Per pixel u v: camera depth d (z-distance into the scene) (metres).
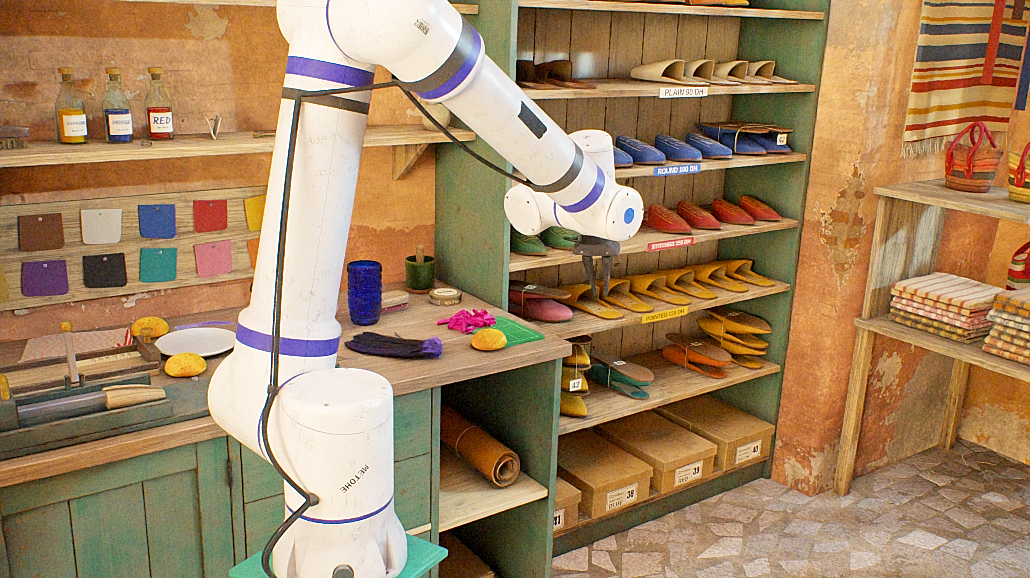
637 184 2.898
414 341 1.990
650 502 2.857
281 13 1.373
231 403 1.407
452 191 2.403
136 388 1.614
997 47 2.798
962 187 2.765
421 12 1.229
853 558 2.719
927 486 3.163
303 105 1.337
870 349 2.938
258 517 1.727
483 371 1.937
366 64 1.356
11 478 1.436
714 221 2.728
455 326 2.125
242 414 1.383
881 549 2.772
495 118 1.399
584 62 2.654
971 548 2.795
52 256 1.952
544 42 2.555
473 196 2.324
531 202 1.707
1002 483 3.208
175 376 1.795
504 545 2.364
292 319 1.380
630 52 2.745
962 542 2.826
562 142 1.505
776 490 3.099
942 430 3.439
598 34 2.658
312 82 1.331
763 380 3.115
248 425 1.371
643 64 2.787
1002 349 2.618
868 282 2.876
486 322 2.134
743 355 3.101
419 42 1.247
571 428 2.546
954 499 3.081
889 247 2.872
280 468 1.267
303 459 1.273
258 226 2.200
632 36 2.734
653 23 2.770
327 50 1.324
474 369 1.922
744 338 3.044
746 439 3.022
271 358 1.332
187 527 1.655
